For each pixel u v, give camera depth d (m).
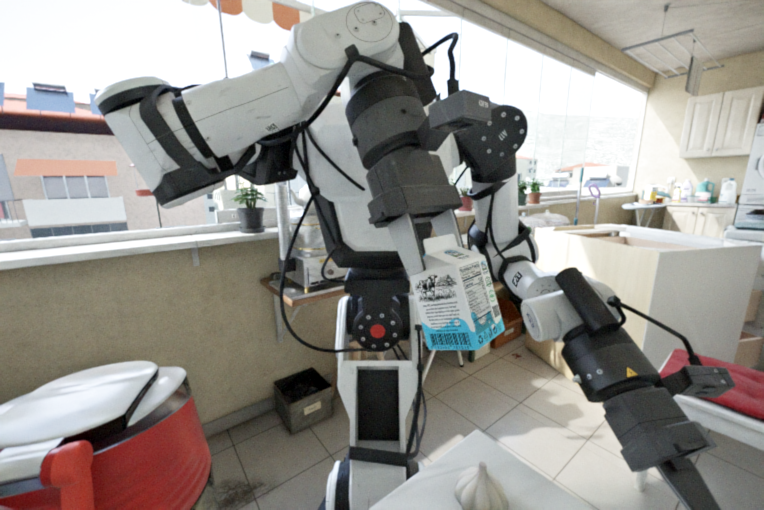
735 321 1.608
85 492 0.095
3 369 1.110
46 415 0.108
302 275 1.345
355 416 0.606
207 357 1.507
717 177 4.098
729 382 0.372
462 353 2.281
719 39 3.379
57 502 0.100
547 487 0.359
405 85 0.345
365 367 0.640
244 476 1.353
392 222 0.342
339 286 1.407
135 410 0.116
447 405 1.763
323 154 0.527
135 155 0.348
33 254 1.063
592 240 1.751
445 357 2.242
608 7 2.713
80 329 1.215
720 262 1.501
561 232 2.151
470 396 1.832
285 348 1.743
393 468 0.587
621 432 0.393
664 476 0.348
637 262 1.515
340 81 0.334
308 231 1.343
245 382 1.639
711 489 1.264
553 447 1.474
